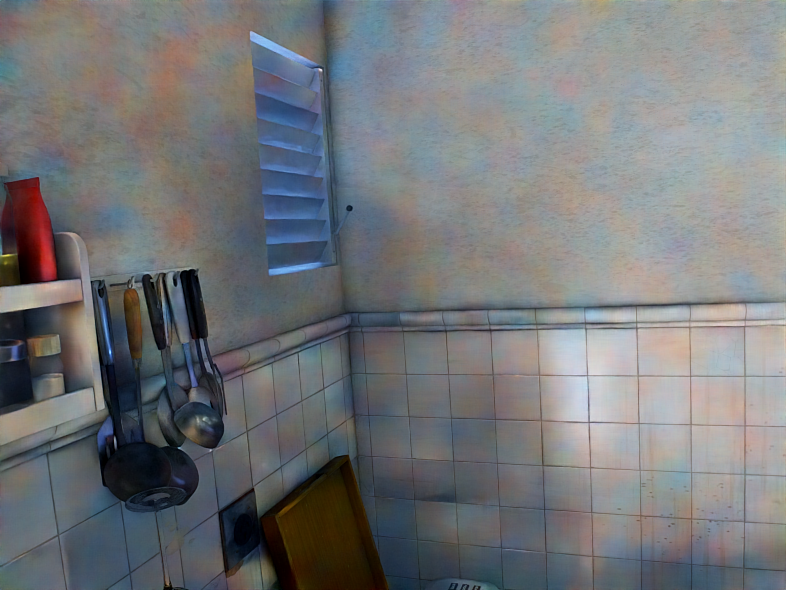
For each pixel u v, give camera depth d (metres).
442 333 1.569
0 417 0.618
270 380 1.290
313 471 1.449
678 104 1.343
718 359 1.365
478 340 1.540
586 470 1.487
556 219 1.456
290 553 1.276
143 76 0.977
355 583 1.469
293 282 1.407
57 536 0.791
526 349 1.504
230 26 1.202
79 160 0.855
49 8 0.810
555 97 1.426
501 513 1.568
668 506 1.433
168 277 0.973
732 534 1.393
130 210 0.945
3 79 0.746
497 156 1.484
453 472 1.599
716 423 1.380
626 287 1.421
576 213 1.439
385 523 1.679
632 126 1.379
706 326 1.366
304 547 1.325
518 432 1.532
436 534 1.633
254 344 1.228
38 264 0.691
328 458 1.523
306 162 1.528
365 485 1.686
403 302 1.602
